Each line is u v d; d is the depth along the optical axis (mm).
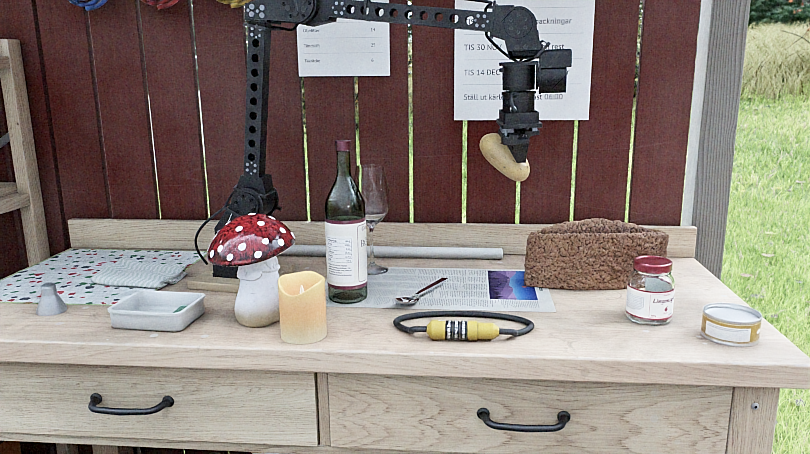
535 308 1192
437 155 1521
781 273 3605
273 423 1105
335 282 1212
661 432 1043
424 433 1083
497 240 1533
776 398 1017
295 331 1042
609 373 991
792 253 3908
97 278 1333
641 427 1044
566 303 1218
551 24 1428
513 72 1143
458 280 1353
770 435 1033
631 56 1431
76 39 1536
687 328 1097
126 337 1082
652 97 1447
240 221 1085
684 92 1438
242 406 1103
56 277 1396
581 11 1416
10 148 1616
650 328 1098
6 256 1686
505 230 1526
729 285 3530
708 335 1050
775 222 4432
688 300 1228
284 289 1064
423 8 1159
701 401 1025
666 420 1038
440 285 1323
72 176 1618
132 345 1056
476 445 1079
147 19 1510
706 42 1441
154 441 1147
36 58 1556
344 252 1193
